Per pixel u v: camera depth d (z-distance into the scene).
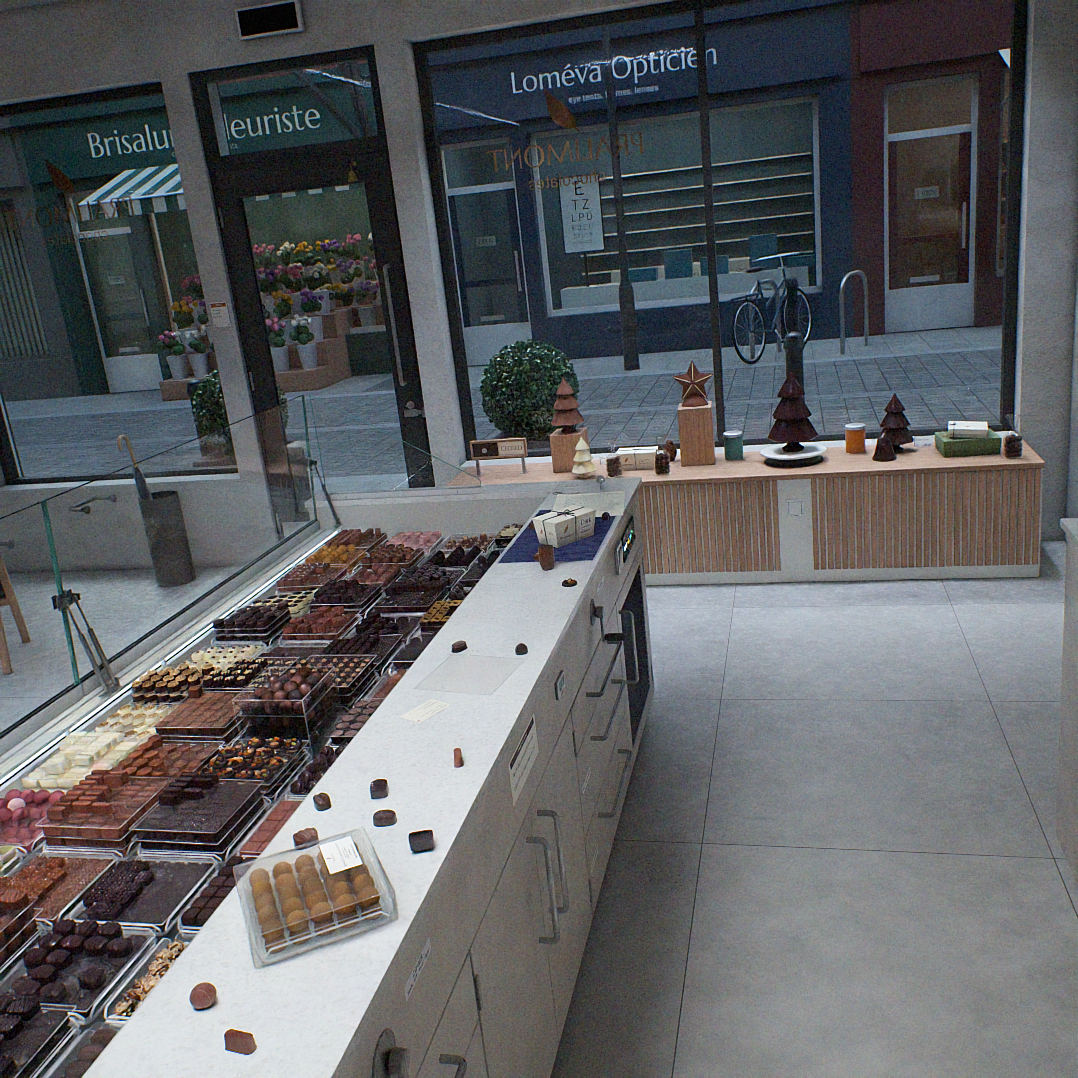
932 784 3.095
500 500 3.421
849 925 2.544
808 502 4.696
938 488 4.551
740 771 3.275
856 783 3.141
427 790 1.637
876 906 2.600
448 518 3.483
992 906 2.558
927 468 4.524
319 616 2.740
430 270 5.258
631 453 5.024
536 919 1.986
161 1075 1.128
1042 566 4.684
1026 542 4.531
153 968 1.467
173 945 1.534
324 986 1.232
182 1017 1.209
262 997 1.226
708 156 4.937
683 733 3.549
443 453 5.543
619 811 2.891
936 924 2.517
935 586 4.588
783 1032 2.243
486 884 1.689
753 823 2.997
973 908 2.558
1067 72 4.400
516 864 1.864
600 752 2.656
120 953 1.515
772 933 2.544
